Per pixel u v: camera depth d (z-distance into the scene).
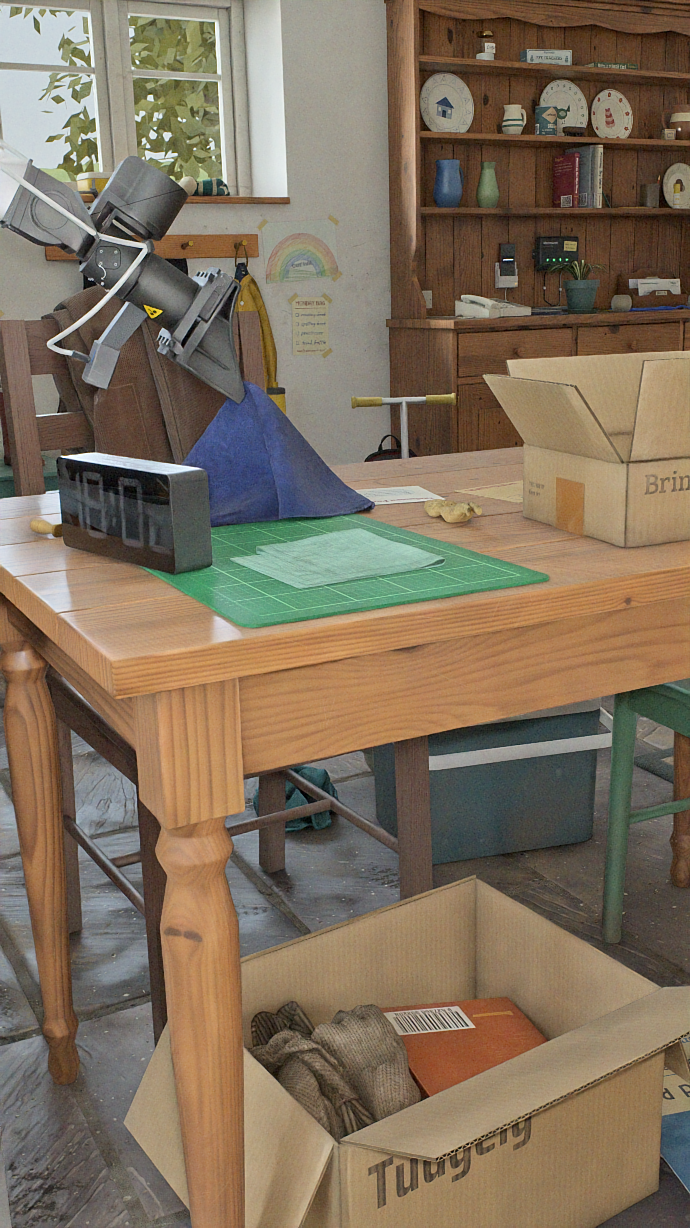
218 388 1.249
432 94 4.520
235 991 0.961
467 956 1.563
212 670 0.834
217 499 1.272
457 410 4.364
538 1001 1.478
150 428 1.737
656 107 5.006
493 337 4.366
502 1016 1.476
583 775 2.159
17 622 1.333
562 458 1.161
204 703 0.884
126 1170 1.414
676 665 1.110
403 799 1.694
